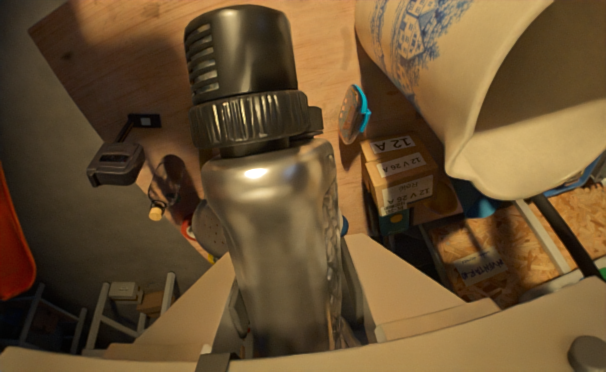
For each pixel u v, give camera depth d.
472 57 0.106
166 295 2.111
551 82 0.180
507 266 0.476
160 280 2.389
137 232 1.854
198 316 0.069
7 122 1.068
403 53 0.170
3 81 0.916
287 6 0.255
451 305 0.059
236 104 0.050
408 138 0.378
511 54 0.219
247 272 0.070
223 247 0.403
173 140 0.354
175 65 0.283
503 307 0.428
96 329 2.017
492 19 0.095
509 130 0.206
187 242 1.997
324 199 0.073
